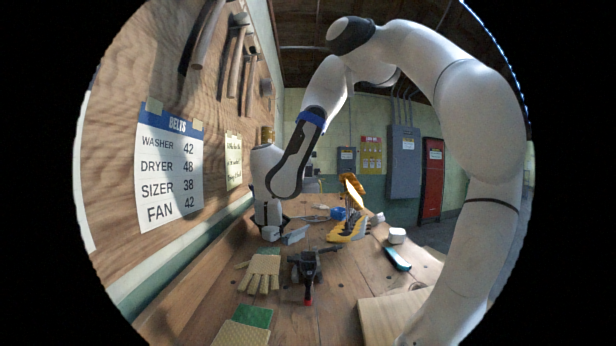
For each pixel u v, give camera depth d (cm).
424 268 33.8
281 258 46.7
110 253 7.5
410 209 253.2
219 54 35.6
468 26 64.1
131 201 13.9
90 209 5.5
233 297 27.6
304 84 237.9
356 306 26.0
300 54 194.1
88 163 5.7
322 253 46.6
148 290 13.3
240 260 43.5
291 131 239.6
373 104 240.1
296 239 58.3
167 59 17.4
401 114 242.3
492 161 5.8
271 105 127.1
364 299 26.4
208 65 31.6
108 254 7.0
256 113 83.3
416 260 38.8
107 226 8.4
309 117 35.2
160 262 19.0
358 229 55.6
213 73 35.0
